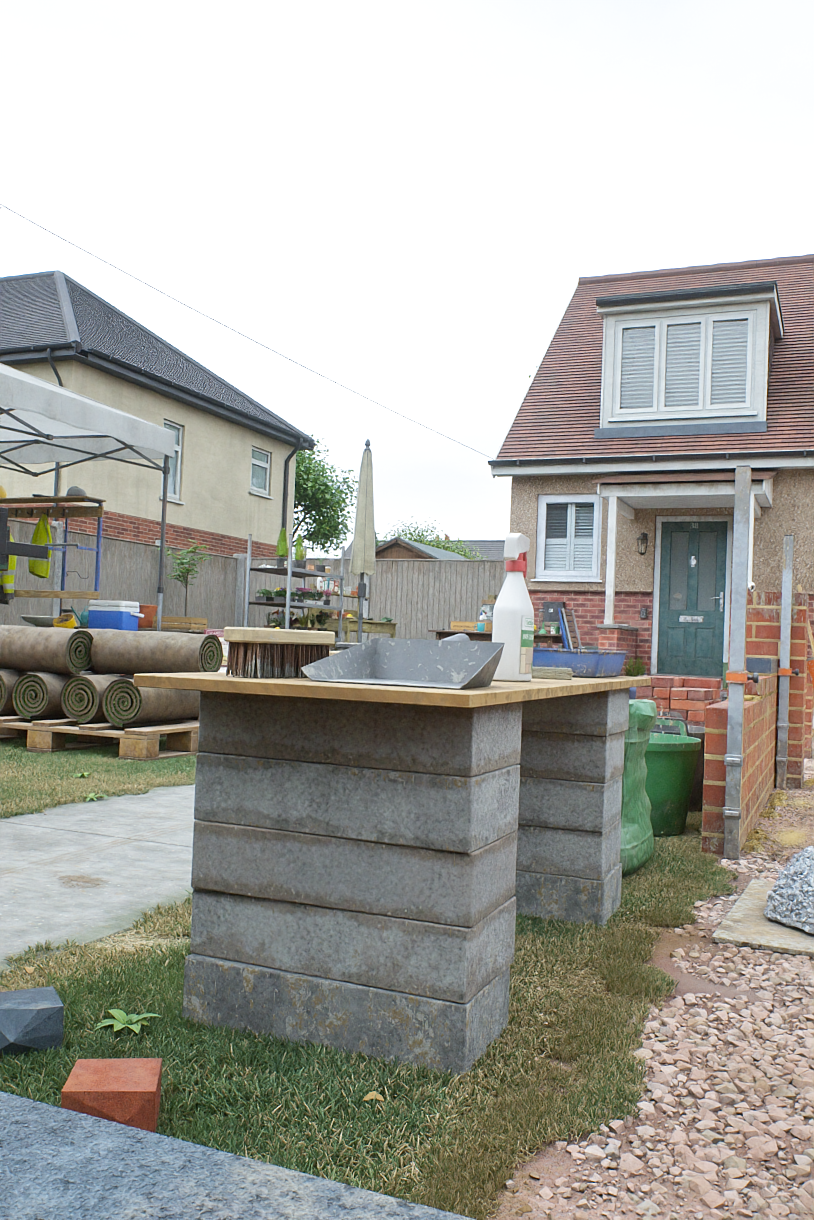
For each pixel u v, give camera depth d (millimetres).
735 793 2965
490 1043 1471
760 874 2781
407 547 18445
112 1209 94
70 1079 1185
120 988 1653
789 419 13440
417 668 1571
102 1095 1158
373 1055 1425
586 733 2175
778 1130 1273
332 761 1472
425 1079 1363
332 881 1461
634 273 18044
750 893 2488
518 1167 1150
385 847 1434
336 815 1460
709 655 13483
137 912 2146
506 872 1532
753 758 3468
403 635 15061
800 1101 1360
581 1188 1118
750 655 4726
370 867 1441
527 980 1796
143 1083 1182
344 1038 1442
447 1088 1330
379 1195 98
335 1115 1239
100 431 8261
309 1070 1376
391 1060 1406
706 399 13835
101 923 2055
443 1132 1207
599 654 2178
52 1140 106
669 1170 1169
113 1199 95
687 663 13583
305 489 37938
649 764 3236
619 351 14312
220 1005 1515
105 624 8866
